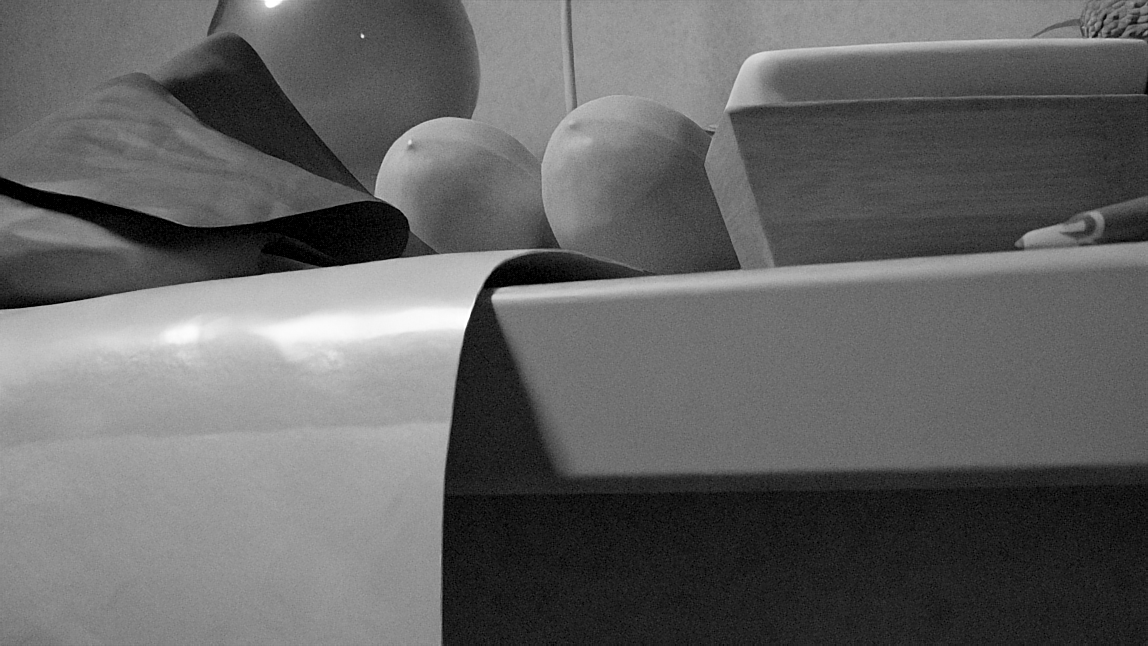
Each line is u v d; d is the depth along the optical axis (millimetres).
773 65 407
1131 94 407
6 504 385
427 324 349
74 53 1278
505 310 348
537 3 1101
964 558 353
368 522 342
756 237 434
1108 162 404
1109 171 404
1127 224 321
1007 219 408
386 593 338
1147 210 320
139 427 373
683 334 331
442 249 590
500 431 349
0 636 381
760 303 324
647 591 385
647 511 385
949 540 354
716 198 519
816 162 405
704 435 329
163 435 370
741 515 375
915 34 990
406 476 340
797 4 1022
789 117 402
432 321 349
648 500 385
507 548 401
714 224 571
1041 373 300
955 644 353
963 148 403
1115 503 339
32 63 1298
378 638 338
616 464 337
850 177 405
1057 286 299
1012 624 348
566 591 394
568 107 991
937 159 404
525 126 1104
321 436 351
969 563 352
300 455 353
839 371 317
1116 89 406
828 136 403
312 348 360
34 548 379
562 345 342
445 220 587
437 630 332
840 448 317
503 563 401
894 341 312
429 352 346
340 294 366
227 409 364
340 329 359
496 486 350
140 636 364
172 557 362
